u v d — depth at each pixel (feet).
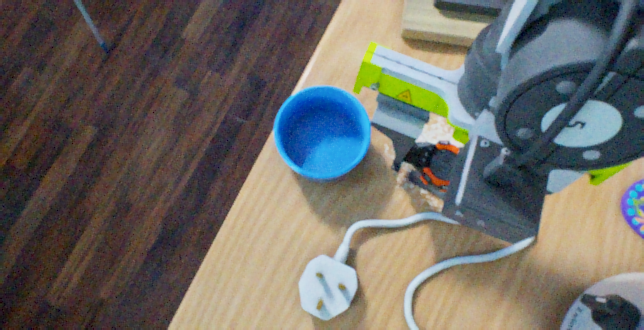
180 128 4.511
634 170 1.314
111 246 4.245
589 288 1.194
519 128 0.545
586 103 0.477
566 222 1.283
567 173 0.881
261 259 1.283
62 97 4.631
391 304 1.243
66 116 4.579
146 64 4.693
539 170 0.598
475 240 1.278
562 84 0.470
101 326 4.073
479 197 0.630
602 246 1.264
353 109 1.278
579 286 1.240
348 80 1.407
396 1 1.470
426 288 1.251
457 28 1.374
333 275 1.195
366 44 1.435
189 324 1.245
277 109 4.529
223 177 4.376
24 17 4.874
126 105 4.588
